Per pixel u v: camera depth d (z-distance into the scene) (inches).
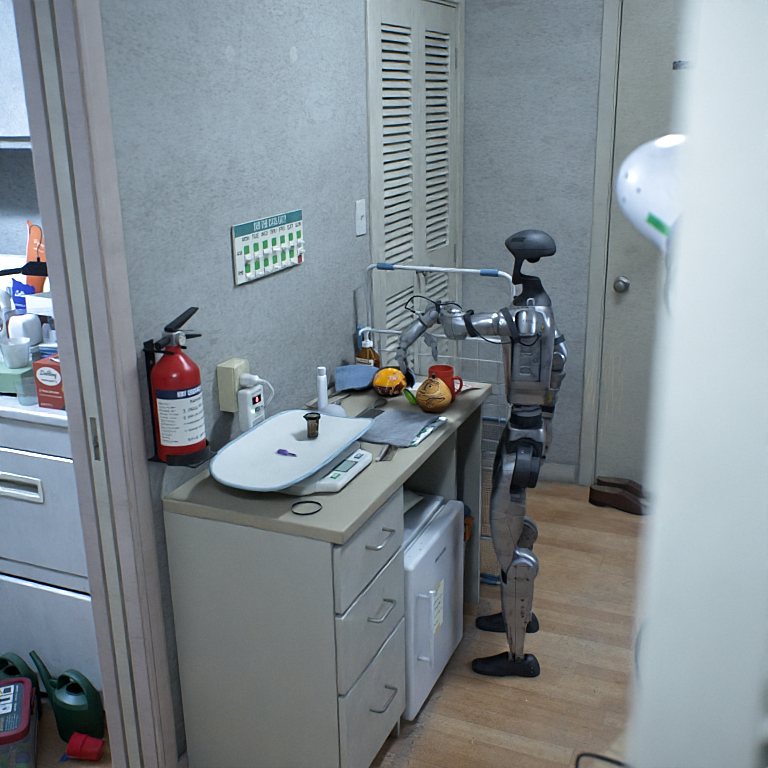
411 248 135.45
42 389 91.64
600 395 153.92
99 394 76.71
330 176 107.50
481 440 115.44
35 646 101.18
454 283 154.47
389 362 132.41
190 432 78.38
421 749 95.49
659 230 42.47
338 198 110.08
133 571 80.58
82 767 93.80
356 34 109.93
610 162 142.02
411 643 94.31
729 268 12.54
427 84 134.49
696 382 13.19
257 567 79.88
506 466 99.06
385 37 118.51
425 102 134.10
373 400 107.47
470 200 152.73
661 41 134.58
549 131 144.35
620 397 152.64
